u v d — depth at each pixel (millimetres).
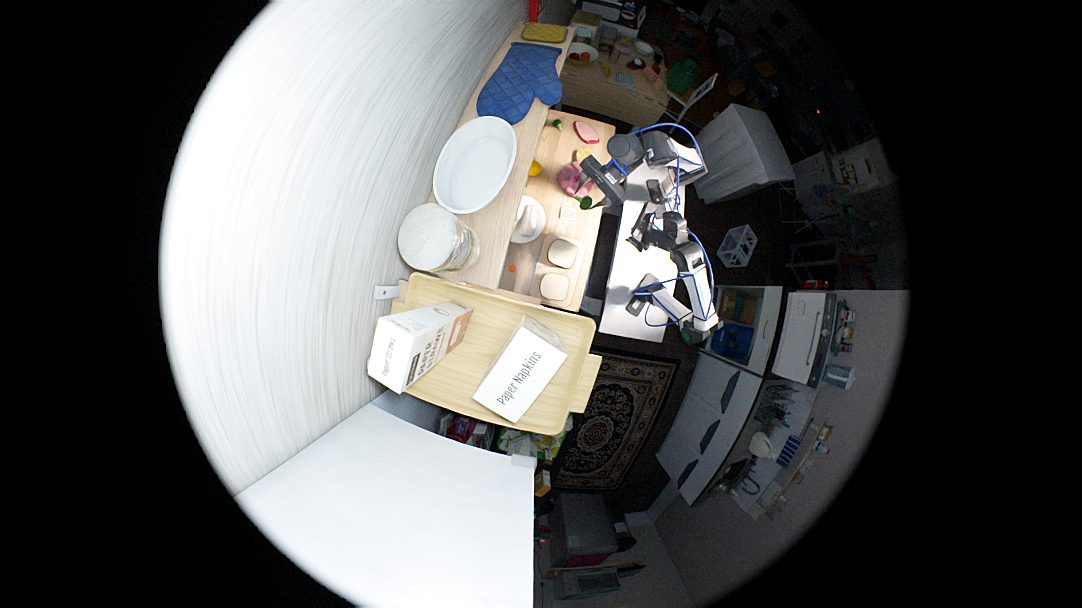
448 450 284
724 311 1625
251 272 95
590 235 943
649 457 1752
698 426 1371
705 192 1721
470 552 110
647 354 1790
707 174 1610
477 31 307
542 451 883
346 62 116
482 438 732
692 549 665
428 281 376
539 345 263
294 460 103
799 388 788
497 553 117
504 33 415
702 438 1254
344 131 169
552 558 994
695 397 1576
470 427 890
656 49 1134
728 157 1286
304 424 150
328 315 217
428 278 359
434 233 282
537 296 920
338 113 148
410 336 174
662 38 1940
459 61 317
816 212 1626
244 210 76
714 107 1896
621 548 1043
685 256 528
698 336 544
